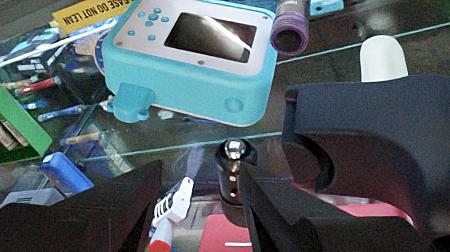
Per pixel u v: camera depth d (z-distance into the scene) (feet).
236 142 1.367
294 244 0.286
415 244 0.241
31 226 0.253
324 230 0.248
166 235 1.503
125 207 0.338
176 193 1.601
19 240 0.247
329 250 0.238
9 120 1.650
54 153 1.763
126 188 0.376
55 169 1.711
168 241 1.490
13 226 0.253
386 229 0.249
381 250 0.238
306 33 0.761
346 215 0.318
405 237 0.244
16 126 1.669
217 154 1.372
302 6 0.815
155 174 0.455
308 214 0.319
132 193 0.363
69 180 1.745
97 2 1.254
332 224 0.253
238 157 1.337
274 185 0.390
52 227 0.252
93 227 0.265
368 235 0.245
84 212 0.265
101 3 1.251
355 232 0.247
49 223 0.255
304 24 0.770
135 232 0.398
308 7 0.834
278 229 0.324
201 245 1.668
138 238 0.392
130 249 0.382
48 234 0.249
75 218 0.257
